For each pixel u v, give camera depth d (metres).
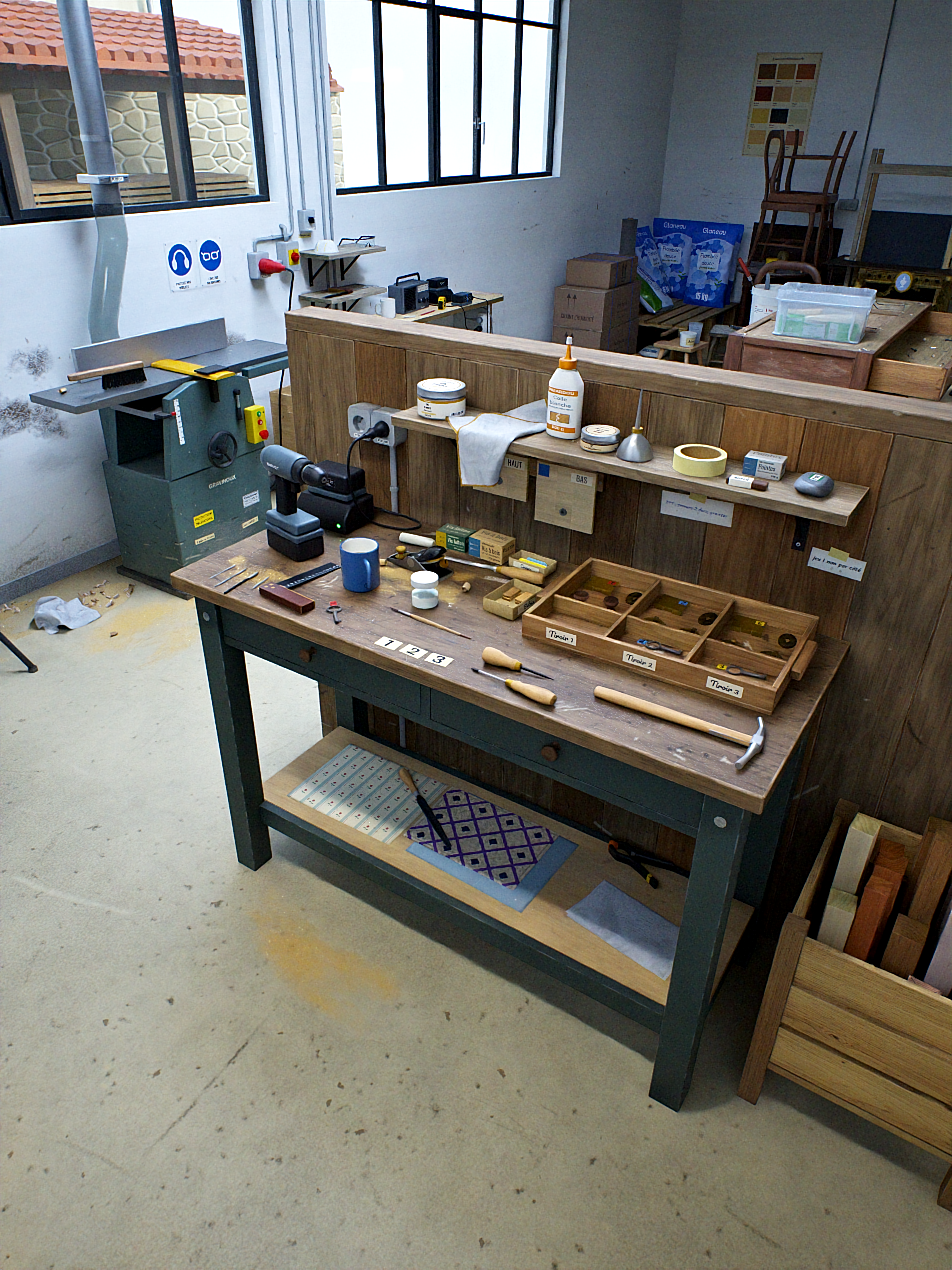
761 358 3.579
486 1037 1.923
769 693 1.475
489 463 1.807
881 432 1.543
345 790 2.312
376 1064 1.865
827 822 1.933
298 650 1.849
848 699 1.785
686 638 1.644
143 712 2.937
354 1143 1.722
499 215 5.684
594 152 6.458
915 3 6.157
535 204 5.999
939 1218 1.619
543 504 1.943
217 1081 1.828
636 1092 1.820
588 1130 1.750
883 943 1.933
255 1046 1.897
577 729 1.458
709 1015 1.978
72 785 2.617
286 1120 1.759
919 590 1.619
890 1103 1.603
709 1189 1.657
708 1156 1.710
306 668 1.863
